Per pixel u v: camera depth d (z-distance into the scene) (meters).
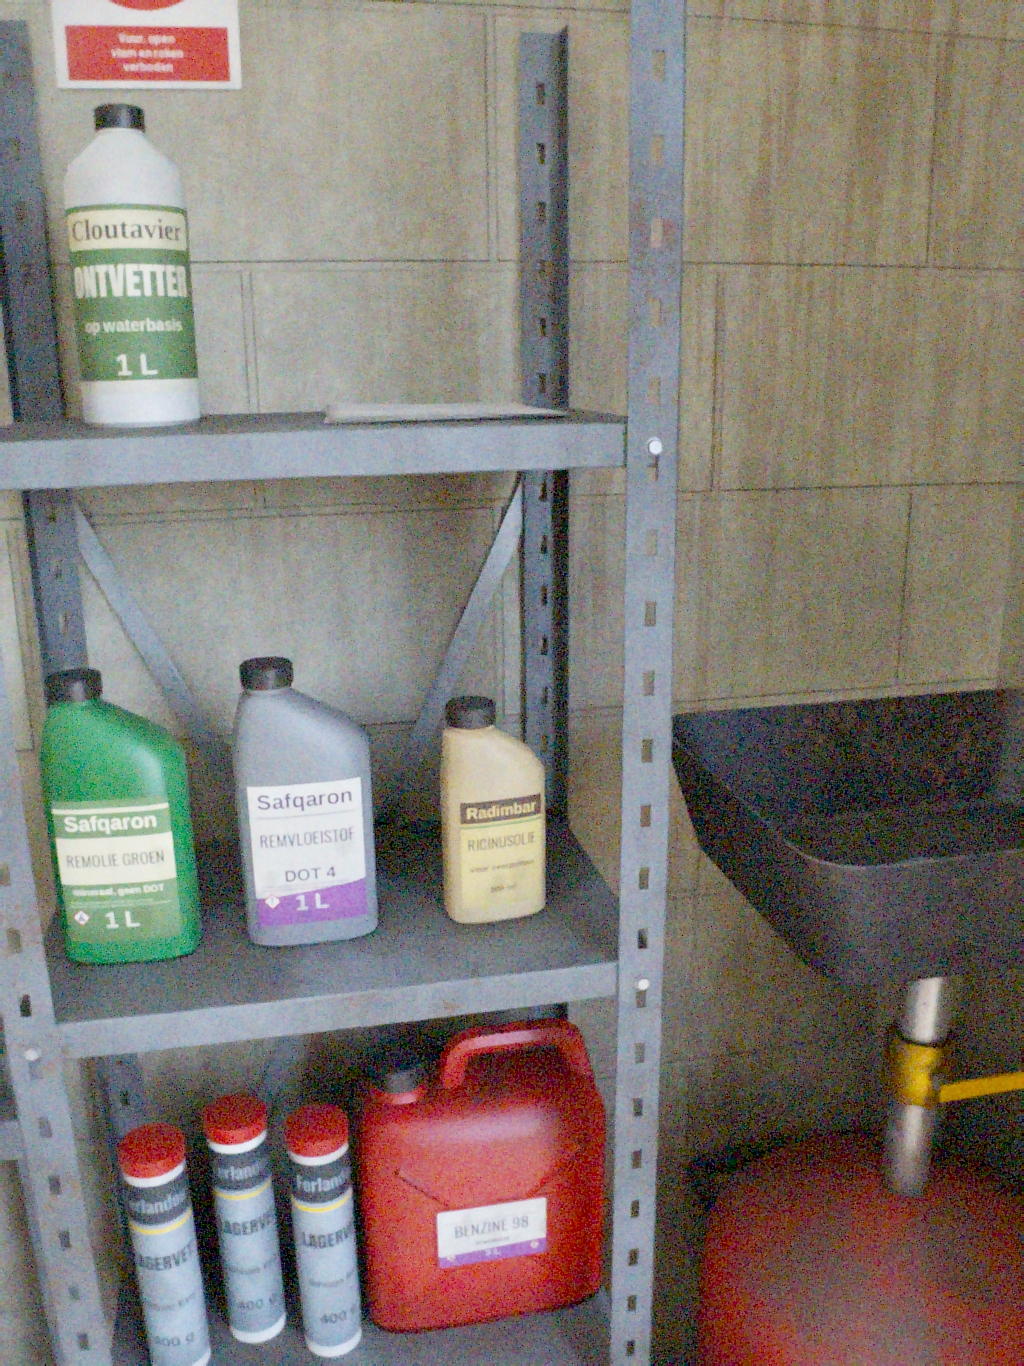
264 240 0.980
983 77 1.068
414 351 1.031
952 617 1.215
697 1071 1.304
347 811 0.869
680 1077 1.301
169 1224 0.950
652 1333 1.399
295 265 0.991
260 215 0.974
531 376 1.046
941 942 0.768
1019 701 1.094
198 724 1.072
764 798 1.048
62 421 0.929
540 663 1.121
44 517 0.992
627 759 0.816
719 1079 1.314
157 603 1.043
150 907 0.854
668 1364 1.419
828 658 1.198
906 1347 0.906
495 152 0.999
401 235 1.002
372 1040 1.208
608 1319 1.058
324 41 0.947
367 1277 1.050
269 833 0.860
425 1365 1.009
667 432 0.759
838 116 1.051
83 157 0.763
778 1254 1.001
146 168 0.765
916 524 1.178
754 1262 1.006
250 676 0.840
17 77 0.897
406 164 0.987
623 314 1.060
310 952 0.884
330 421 0.782
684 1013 1.279
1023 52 1.069
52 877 1.091
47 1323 1.131
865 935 0.750
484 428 0.739
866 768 1.068
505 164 1.004
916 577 1.194
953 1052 0.967
